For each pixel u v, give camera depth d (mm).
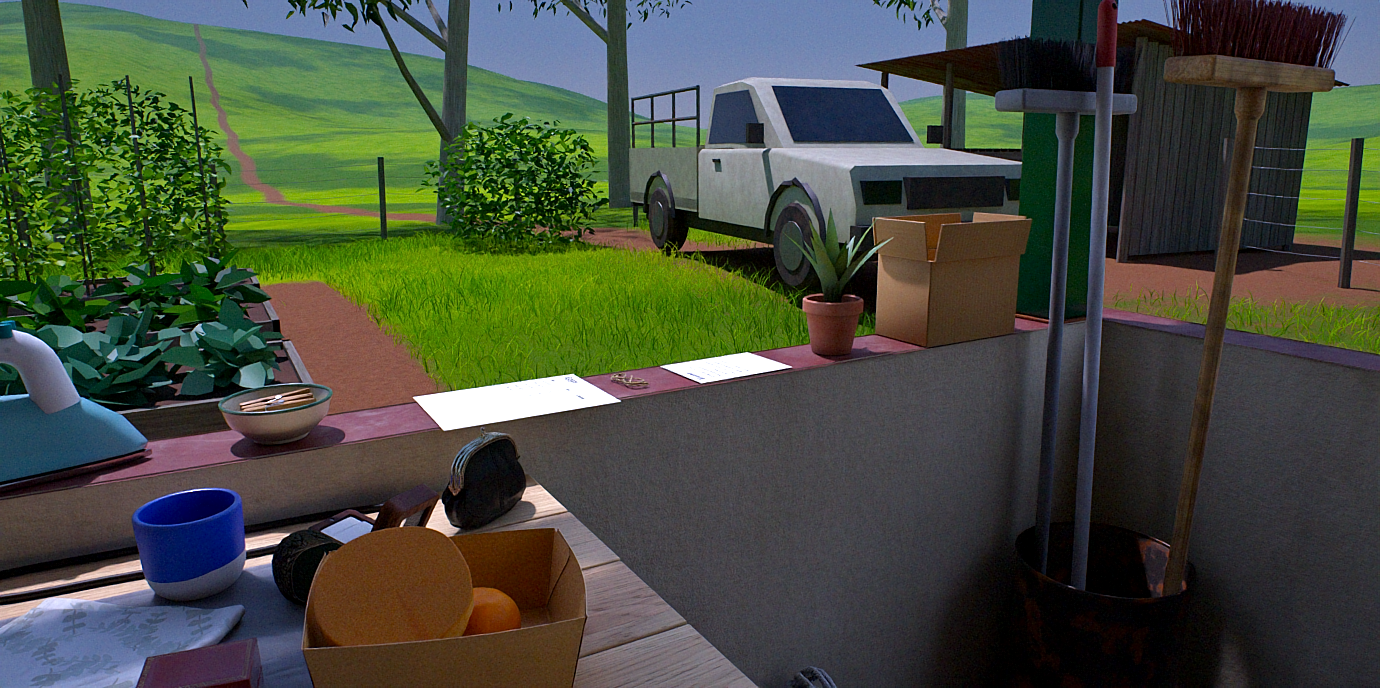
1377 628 1153
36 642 616
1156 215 8933
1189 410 1357
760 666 1228
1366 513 1151
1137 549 1414
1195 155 8985
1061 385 1467
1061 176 1307
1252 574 1297
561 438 996
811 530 1228
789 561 1217
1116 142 12189
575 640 554
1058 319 1347
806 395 1175
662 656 617
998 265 1322
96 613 652
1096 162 1264
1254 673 1309
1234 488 1308
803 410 1177
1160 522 1423
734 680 588
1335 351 1238
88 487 759
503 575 674
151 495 787
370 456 886
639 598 699
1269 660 1287
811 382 1175
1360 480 1154
